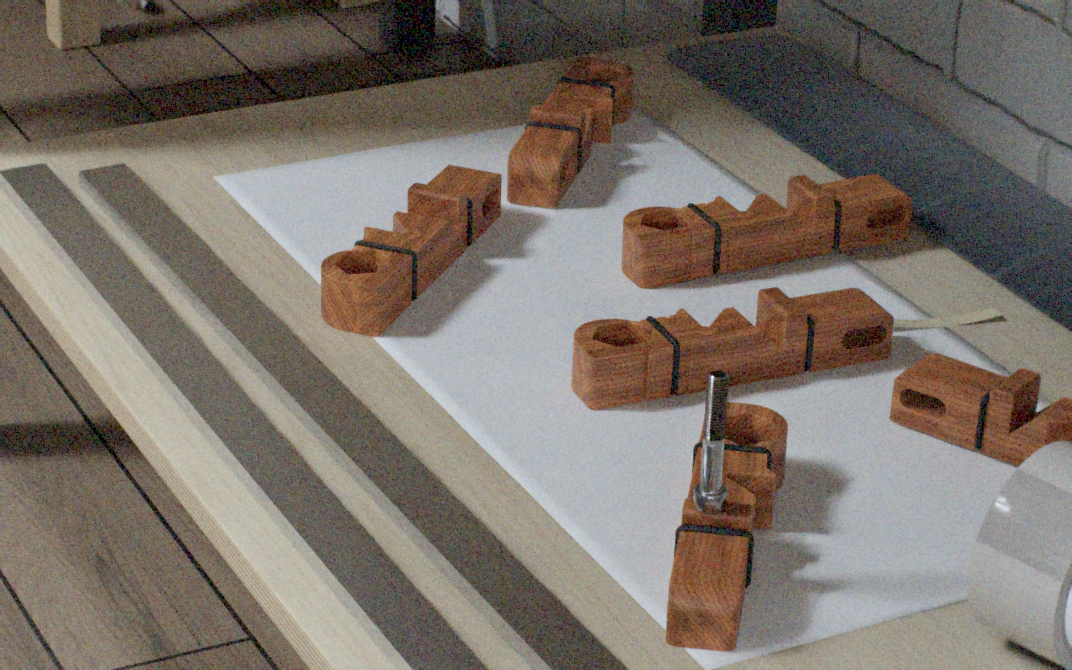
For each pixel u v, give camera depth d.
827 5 1.994
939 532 1.347
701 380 1.468
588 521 1.348
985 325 1.557
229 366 1.481
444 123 1.795
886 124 1.776
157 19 2.572
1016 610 1.213
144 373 1.470
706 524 1.285
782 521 1.353
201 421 1.410
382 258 1.542
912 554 1.329
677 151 1.766
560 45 2.386
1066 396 1.482
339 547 1.299
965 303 1.581
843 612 1.280
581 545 1.327
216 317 1.511
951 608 1.287
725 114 1.826
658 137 1.785
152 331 1.493
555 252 1.623
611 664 1.218
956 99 1.870
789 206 1.638
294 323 1.529
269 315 1.515
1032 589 1.202
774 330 1.488
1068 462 1.223
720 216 1.600
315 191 1.690
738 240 1.596
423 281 1.566
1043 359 1.521
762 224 1.598
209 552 1.726
